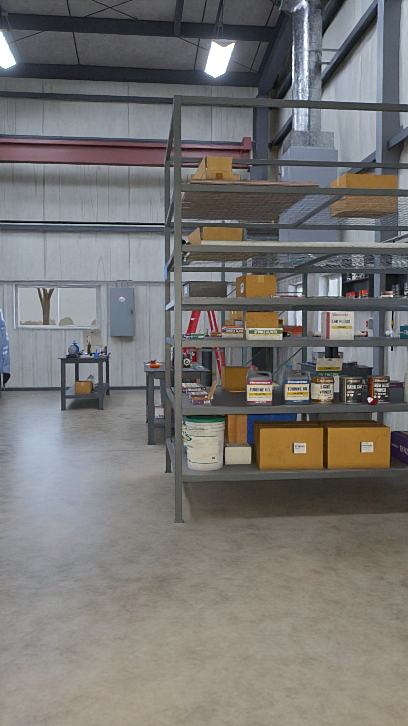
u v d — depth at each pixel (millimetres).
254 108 13543
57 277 13451
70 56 12731
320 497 4936
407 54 7065
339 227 5851
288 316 12173
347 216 5473
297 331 10863
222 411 4303
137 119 13446
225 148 12713
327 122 10122
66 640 2679
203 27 11677
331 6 9383
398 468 4501
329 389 4539
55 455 6571
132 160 12632
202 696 2271
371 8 7784
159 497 4939
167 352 5734
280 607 2994
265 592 3164
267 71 12058
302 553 3711
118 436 7721
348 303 4358
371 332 7902
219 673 2422
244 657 2540
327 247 4320
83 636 2713
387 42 7267
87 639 2687
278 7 9321
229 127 13666
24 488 5219
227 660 2517
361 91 8537
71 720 2133
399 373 7059
